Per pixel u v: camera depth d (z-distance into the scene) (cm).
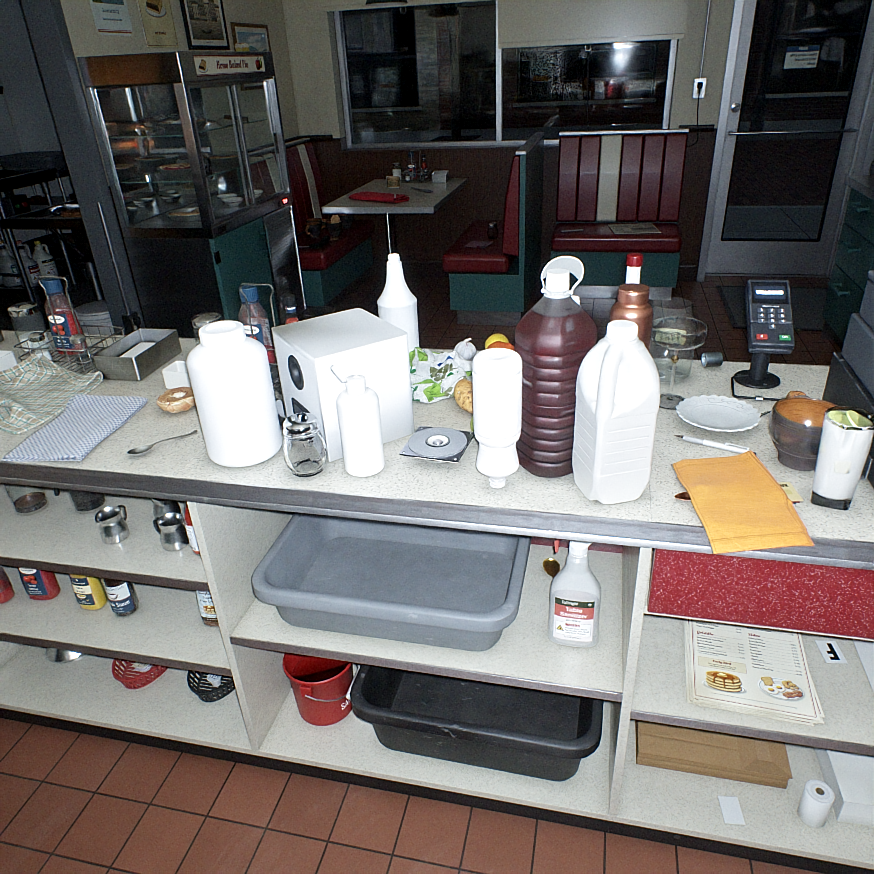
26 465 128.7
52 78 306.9
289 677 160.0
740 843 139.4
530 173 424.7
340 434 118.1
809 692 128.5
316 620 142.1
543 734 161.9
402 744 156.6
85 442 132.2
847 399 122.8
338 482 118.4
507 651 137.5
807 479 112.9
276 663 167.9
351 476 120.0
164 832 159.8
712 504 105.6
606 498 107.9
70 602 171.1
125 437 136.7
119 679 176.3
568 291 105.8
